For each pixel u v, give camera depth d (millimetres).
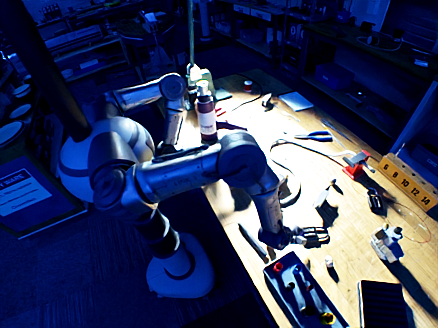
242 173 348
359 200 711
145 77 2829
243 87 1269
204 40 4358
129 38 2325
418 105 1455
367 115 2070
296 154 881
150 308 1309
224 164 350
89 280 1449
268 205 417
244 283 1370
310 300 530
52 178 1377
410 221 634
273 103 1134
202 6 3879
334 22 2254
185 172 369
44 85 351
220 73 3335
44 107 1951
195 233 1640
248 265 616
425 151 1651
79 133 446
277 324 508
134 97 637
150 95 654
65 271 1500
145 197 380
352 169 762
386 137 2114
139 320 1263
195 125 1065
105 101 601
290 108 1093
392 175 727
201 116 889
